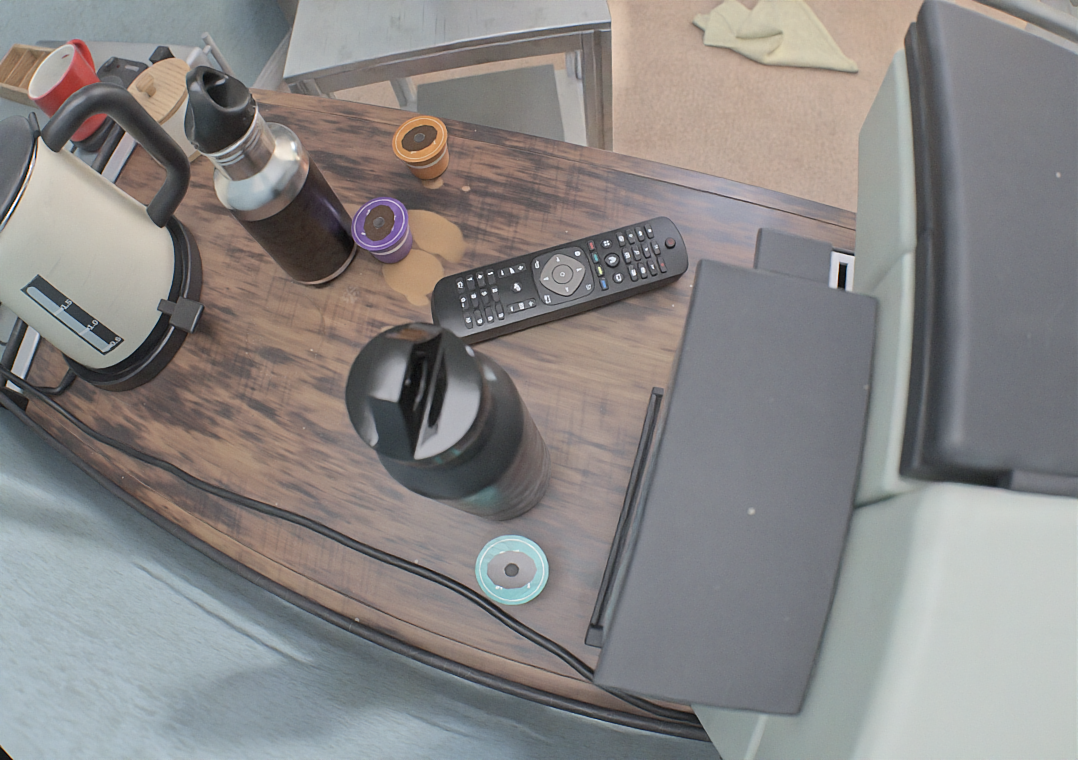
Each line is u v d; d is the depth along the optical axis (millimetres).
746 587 181
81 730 135
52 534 322
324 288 512
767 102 1605
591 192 528
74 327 407
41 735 114
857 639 149
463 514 428
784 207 508
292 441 458
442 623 394
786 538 186
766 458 199
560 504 426
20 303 364
